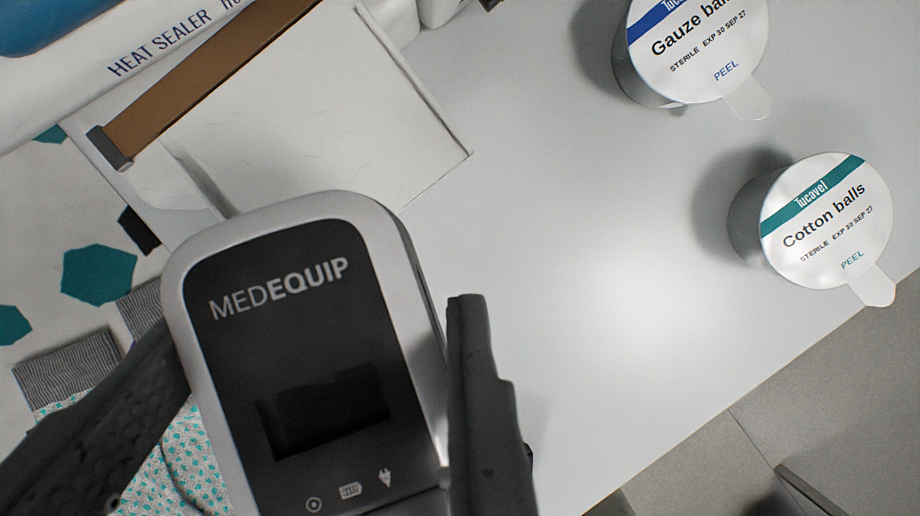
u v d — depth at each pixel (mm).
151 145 238
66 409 85
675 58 258
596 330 326
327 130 236
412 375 100
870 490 1339
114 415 86
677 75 260
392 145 237
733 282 325
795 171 270
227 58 230
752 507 1334
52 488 72
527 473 68
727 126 311
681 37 256
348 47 231
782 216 272
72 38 148
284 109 234
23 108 153
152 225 308
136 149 234
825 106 312
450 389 86
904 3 305
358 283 100
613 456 337
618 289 323
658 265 321
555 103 306
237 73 231
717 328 328
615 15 301
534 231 316
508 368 327
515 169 311
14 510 68
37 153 299
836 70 309
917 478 1339
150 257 309
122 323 314
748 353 331
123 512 319
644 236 319
